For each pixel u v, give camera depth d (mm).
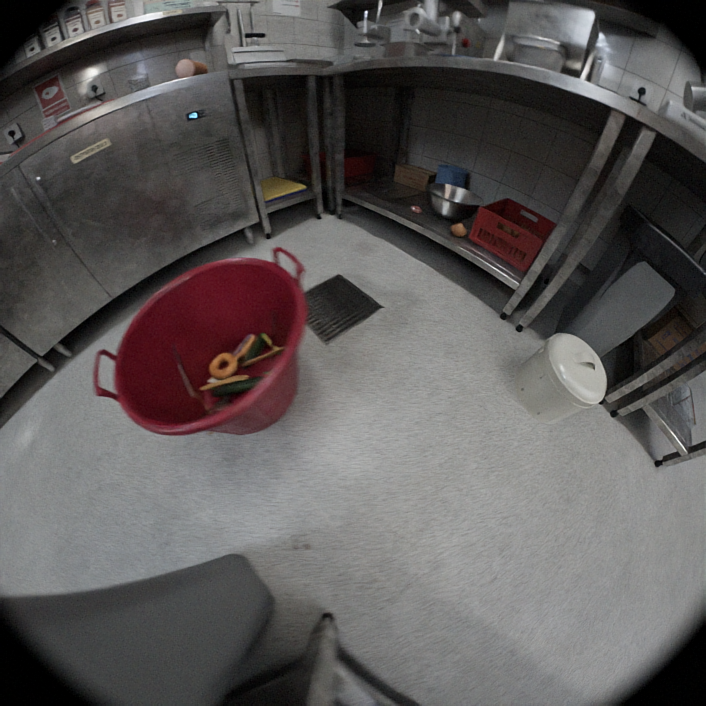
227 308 674
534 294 1033
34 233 350
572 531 417
